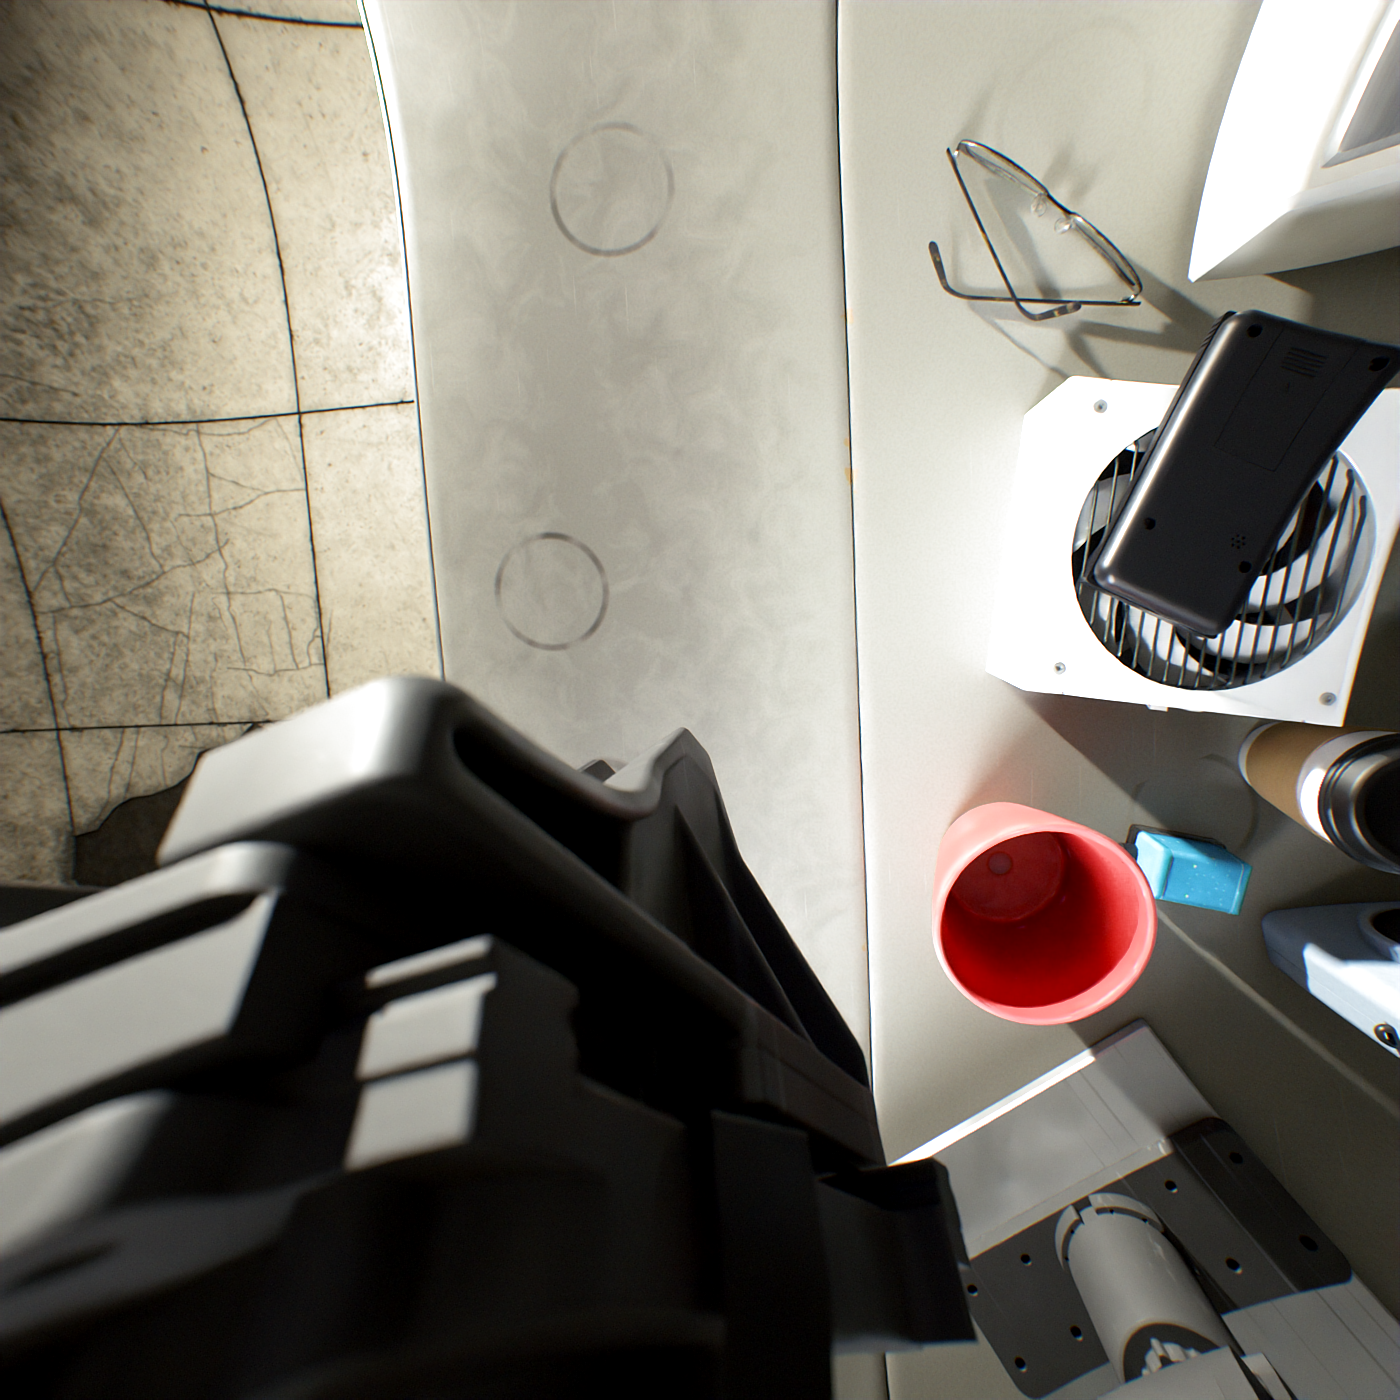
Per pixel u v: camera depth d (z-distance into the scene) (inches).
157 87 56.82
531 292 18.59
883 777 18.98
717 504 18.67
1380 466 13.91
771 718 19.13
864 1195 3.75
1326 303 16.72
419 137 18.47
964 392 17.72
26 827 65.28
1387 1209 18.84
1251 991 18.56
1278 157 14.20
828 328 17.90
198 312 58.45
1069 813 18.57
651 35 17.61
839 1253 2.84
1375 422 13.84
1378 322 16.69
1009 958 17.34
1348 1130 18.71
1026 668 15.10
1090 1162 19.07
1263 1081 18.79
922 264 17.50
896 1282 3.32
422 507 58.21
